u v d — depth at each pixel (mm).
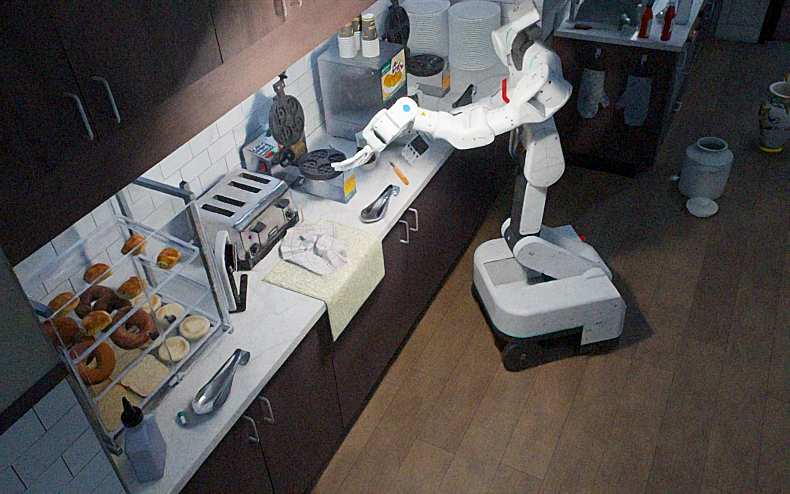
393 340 3093
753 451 2786
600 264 3116
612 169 4311
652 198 4107
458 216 3492
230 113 2677
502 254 3212
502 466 2786
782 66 5276
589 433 2884
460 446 2867
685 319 3347
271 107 2634
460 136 2411
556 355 3215
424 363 3220
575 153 4367
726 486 2677
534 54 2355
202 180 2626
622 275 3609
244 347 2198
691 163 3967
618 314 3045
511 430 2914
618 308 3022
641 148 4141
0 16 1360
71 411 1395
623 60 3889
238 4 1945
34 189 1540
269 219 2503
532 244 2903
